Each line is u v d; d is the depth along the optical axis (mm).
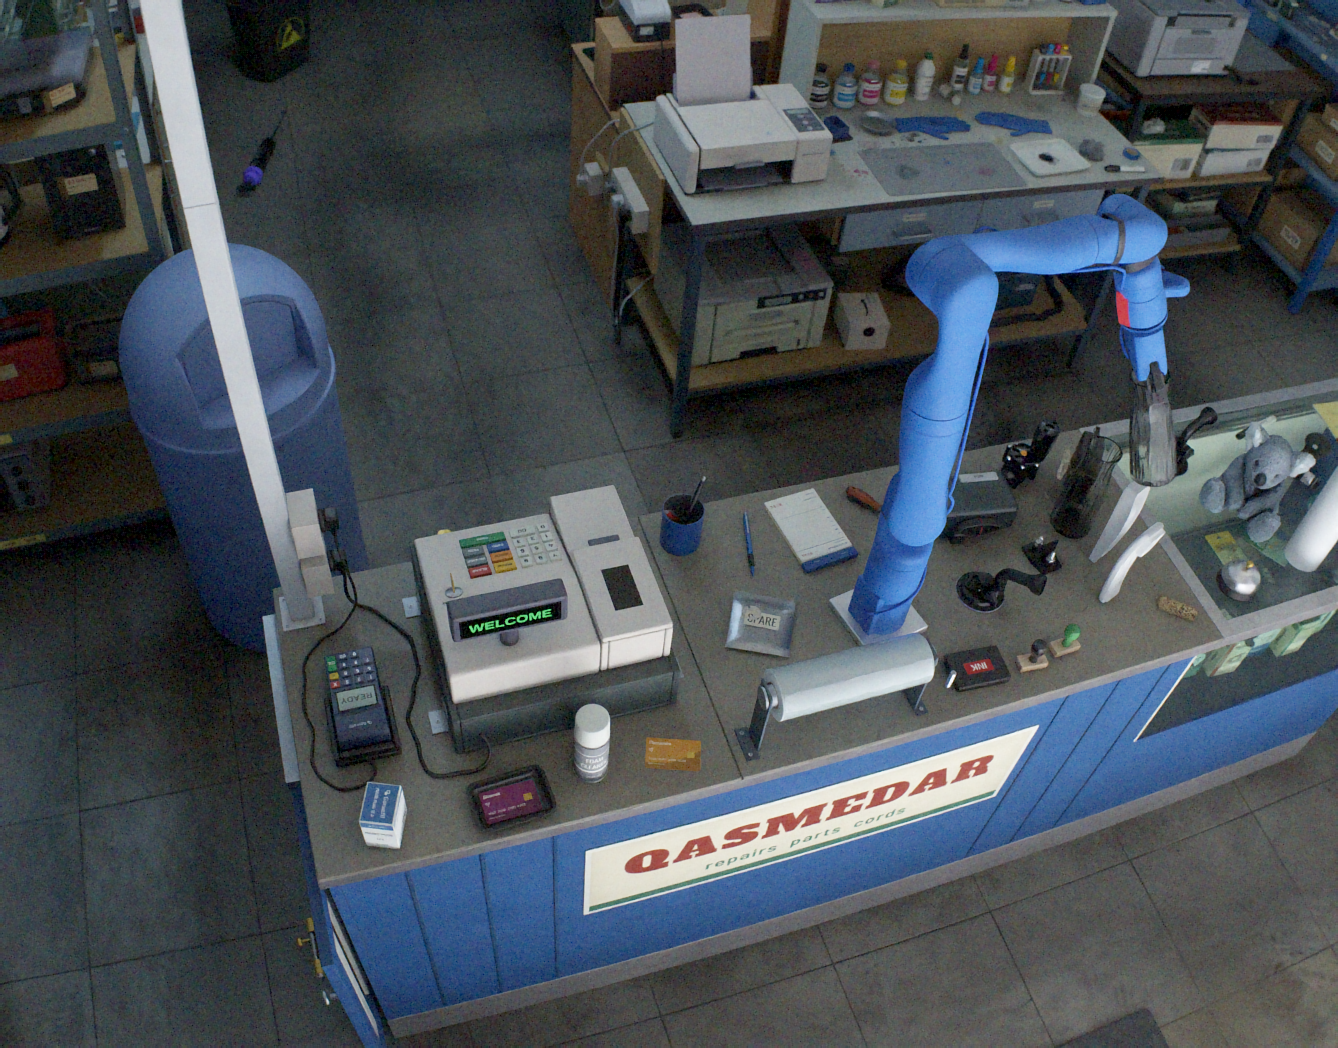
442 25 5225
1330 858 2754
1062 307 3780
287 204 4220
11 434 2728
